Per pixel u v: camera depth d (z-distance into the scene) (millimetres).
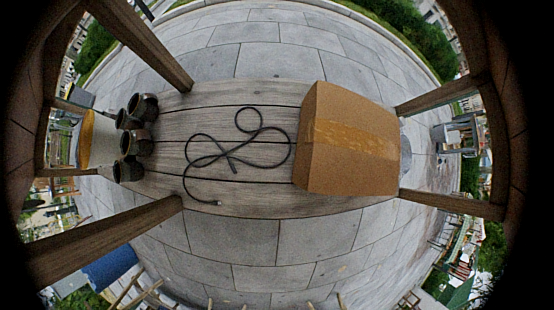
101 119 178
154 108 321
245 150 357
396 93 681
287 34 697
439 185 618
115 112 368
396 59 728
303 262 596
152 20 649
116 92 675
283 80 372
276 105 367
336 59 684
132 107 260
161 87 665
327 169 218
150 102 299
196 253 595
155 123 362
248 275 587
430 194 167
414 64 754
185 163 354
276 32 697
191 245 599
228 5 742
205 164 348
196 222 611
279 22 710
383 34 725
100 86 702
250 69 669
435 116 693
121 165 233
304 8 744
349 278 572
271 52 679
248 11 727
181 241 599
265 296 567
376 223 610
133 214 148
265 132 361
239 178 353
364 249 595
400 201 618
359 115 224
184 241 600
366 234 605
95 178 605
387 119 227
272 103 366
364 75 681
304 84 372
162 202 263
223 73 667
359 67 686
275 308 550
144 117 296
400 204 616
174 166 353
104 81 704
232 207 347
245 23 708
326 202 349
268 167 349
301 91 370
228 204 348
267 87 370
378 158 218
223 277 582
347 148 219
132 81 678
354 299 531
